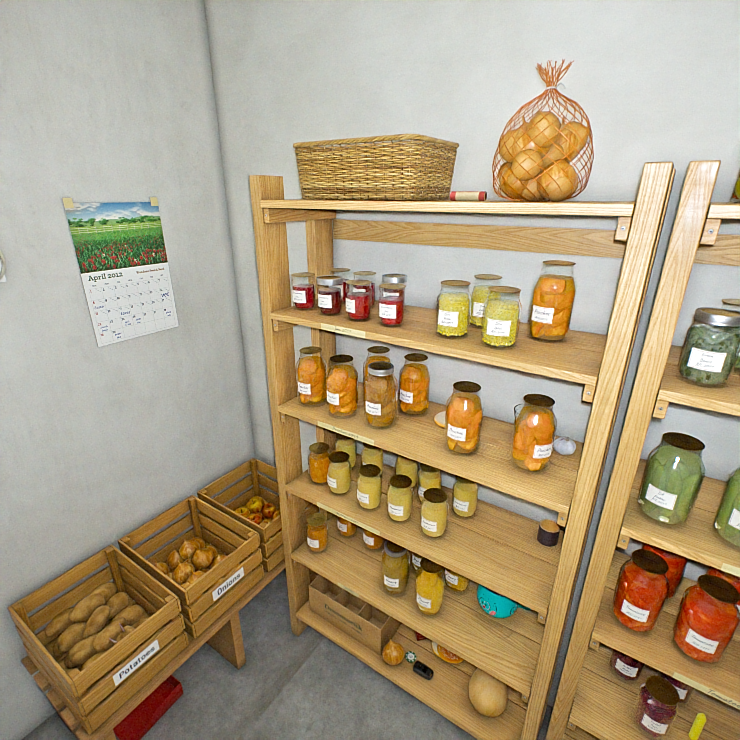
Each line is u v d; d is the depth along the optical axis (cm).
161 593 137.3
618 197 95.6
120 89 126.6
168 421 163.0
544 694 112.2
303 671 162.7
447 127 111.1
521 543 122.9
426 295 129.2
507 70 99.8
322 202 102.8
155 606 146.5
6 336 116.4
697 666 90.9
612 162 94.2
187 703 152.5
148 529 162.4
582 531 92.3
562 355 91.5
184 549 164.3
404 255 129.2
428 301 129.5
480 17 99.6
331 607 161.9
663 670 91.4
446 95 108.8
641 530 85.8
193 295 160.6
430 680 146.2
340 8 117.0
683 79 84.0
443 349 96.9
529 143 81.9
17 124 109.2
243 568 154.0
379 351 131.5
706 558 79.8
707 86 82.4
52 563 138.7
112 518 152.5
